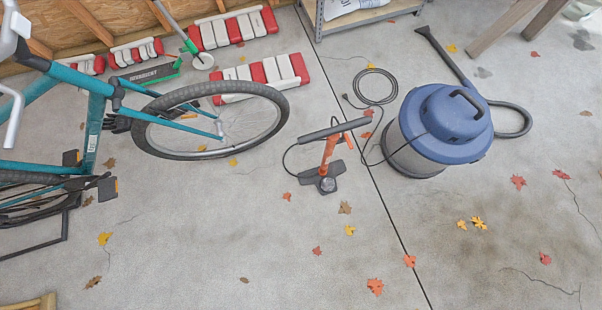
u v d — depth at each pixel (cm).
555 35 165.1
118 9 156.9
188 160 125.7
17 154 143.9
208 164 138.0
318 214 126.0
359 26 173.7
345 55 164.3
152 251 121.6
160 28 173.8
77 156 119.7
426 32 165.1
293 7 182.8
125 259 120.6
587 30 165.9
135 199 131.7
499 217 122.7
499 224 121.5
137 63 167.2
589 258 114.8
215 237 123.2
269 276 115.9
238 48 169.4
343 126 77.7
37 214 127.7
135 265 119.5
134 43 162.9
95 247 123.2
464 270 114.4
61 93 159.5
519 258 115.7
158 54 165.7
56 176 104.3
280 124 122.0
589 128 139.4
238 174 135.3
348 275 115.1
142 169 138.1
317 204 127.9
